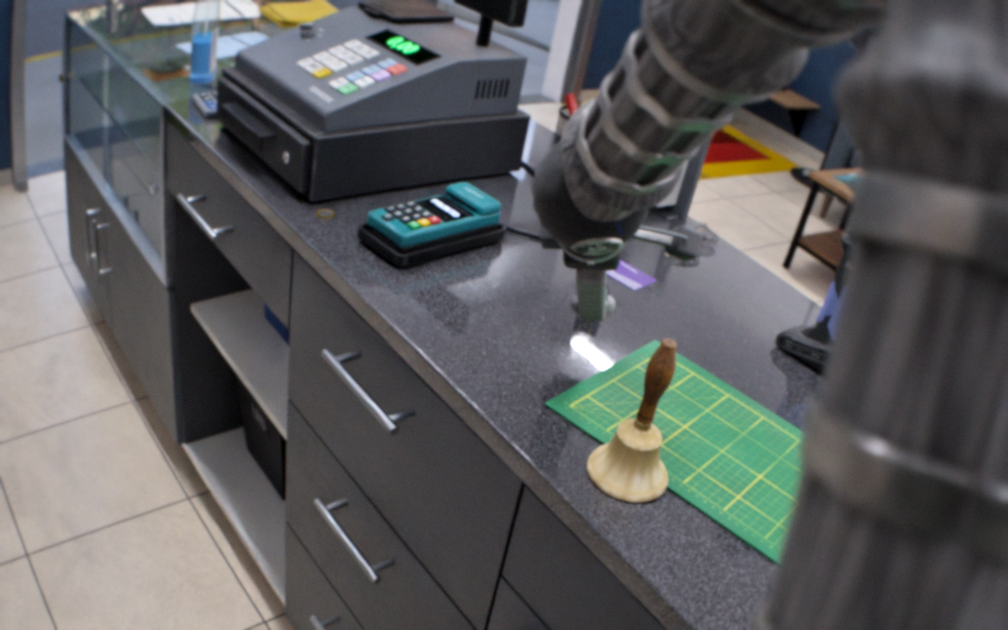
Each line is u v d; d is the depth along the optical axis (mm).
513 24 1203
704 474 915
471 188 1196
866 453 190
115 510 1955
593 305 929
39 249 2715
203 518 1989
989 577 176
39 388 2210
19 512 1891
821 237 3487
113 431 2142
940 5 157
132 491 2007
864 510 192
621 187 572
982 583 177
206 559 1904
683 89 427
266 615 1827
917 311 177
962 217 162
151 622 1755
